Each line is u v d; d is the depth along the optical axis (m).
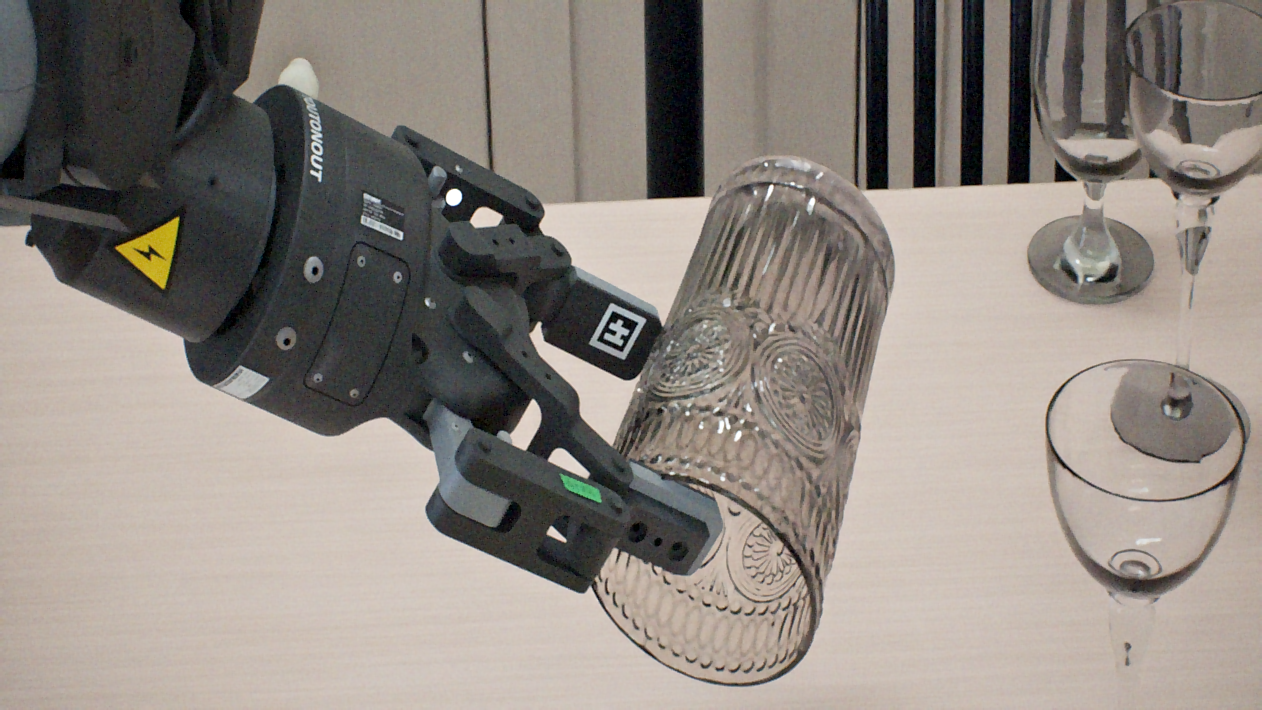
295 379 0.831
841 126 2.219
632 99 2.203
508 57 2.182
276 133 0.843
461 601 1.082
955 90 2.212
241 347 0.824
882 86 1.501
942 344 1.194
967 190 1.279
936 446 1.144
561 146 2.218
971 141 1.506
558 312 0.938
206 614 1.080
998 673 1.045
